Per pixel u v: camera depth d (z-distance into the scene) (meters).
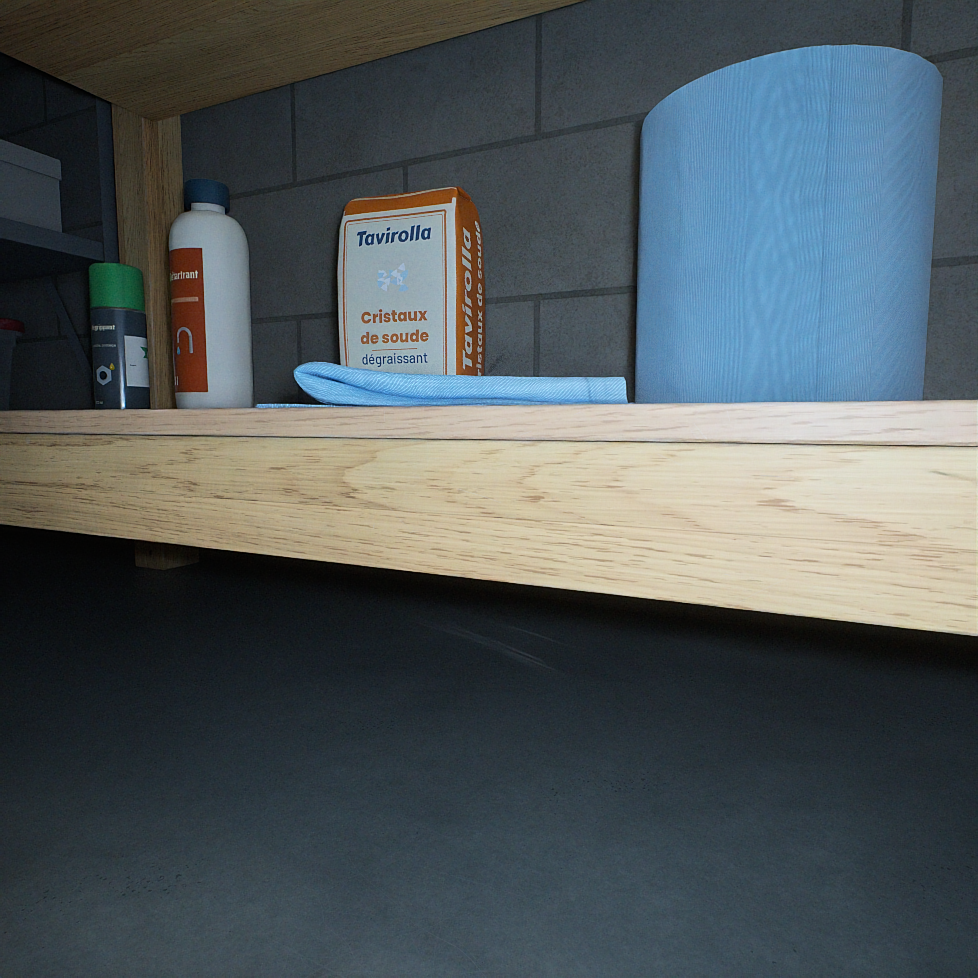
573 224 0.834
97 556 1.171
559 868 0.354
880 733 0.508
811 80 0.368
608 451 0.294
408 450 0.339
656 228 0.438
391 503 0.347
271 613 0.824
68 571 1.054
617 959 0.294
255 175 1.047
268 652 0.685
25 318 1.333
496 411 0.307
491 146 0.872
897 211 0.380
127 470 0.434
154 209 1.018
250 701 0.565
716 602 0.280
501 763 0.463
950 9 0.653
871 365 0.384
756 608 0.273
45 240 1.073
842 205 0.373
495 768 0.456
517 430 0.304
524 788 0.432
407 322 0.561
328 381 0.376
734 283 0.394
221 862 0.359
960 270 0.668
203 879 0.346
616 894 0.335
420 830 0.387
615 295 0.819
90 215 1.222
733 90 0.386
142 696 0.575
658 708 0.552
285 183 1.023
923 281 0.401
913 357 0.400
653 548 0.289
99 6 0.728
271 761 0.466
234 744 0.490
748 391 0.394
